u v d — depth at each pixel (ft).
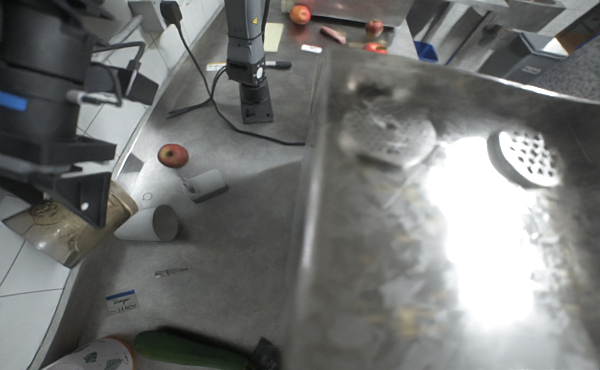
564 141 0.559
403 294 0.393
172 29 1.594
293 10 2.205
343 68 0.507
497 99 0.513
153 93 0.774
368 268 0.411
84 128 1.075
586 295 0.401
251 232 1.406
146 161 1.566
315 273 0.403
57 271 1.005
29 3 0.366
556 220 0.473
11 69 0.382
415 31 5.875
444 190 0.486
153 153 1.596
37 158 0.417
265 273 1.310
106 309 1.154
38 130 0.452
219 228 1.404
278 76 1.994
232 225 1.417
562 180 0.524
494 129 0.578
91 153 0.546
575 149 0.528
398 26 2.415
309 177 0.368
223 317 1.194
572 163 0.533
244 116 1.731
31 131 0.443
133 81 0.654
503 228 0.457
